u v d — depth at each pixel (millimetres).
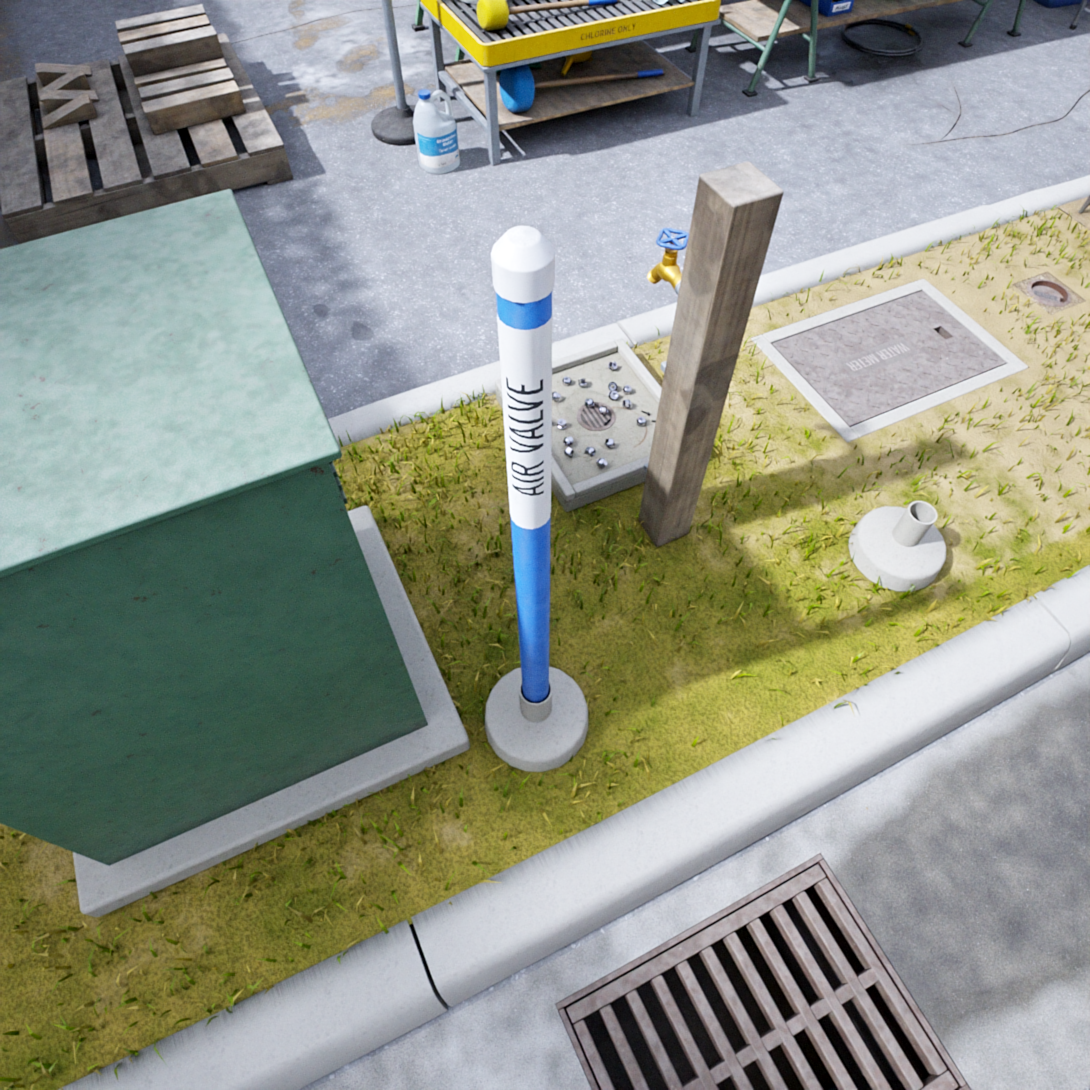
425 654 1499
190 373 798
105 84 3014
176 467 724
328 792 1344
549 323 643
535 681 1263
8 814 1001
